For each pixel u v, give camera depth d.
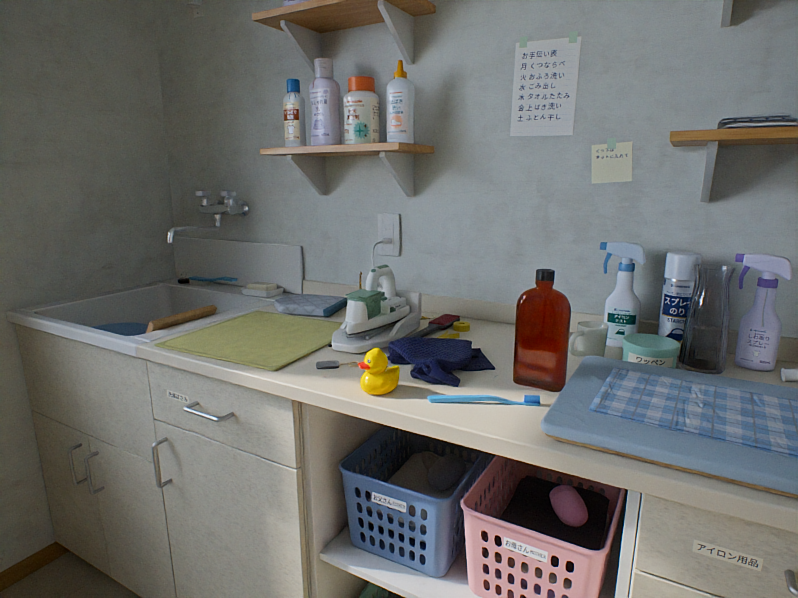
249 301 1.630
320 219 1.571
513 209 1.267
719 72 1.005
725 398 0.791
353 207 1.502
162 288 1.820
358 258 1.529
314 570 1.059
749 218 1.028
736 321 1.075
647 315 1.160
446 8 1.251
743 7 0.965
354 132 1.288
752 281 1.046
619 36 1.079
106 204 1.688
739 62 0.986
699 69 1.020
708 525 0.636
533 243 1.259
